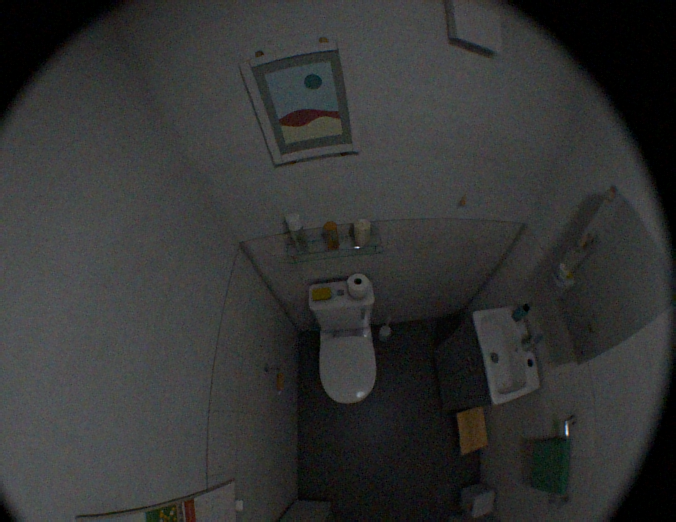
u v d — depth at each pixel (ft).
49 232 0.501
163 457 1.224
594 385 0.861
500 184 1.861
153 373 1.392
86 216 0.775
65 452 0.421
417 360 5.440
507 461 2.493
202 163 1.917
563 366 1.601
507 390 2.498
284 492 3.517
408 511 3.474
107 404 0.885
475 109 1.101
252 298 3.533
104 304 0.996
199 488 1.477
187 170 1.841
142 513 0.720
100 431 0.754
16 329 0.299
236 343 2.855
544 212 1.741
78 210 0.695
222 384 2.369
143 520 0.686
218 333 2.462
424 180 2.136
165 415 1.410
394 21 0.476
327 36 0.740
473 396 2.999
